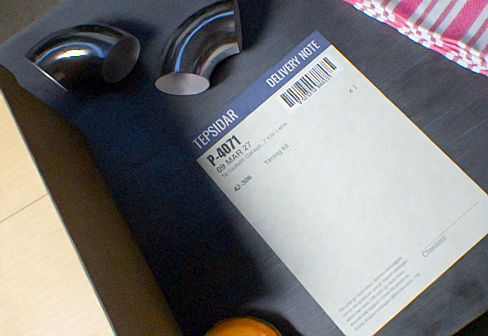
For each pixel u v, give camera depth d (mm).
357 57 620
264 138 613
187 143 626
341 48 626
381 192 578
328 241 574
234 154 614
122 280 482
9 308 404
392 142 589
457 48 584
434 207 566
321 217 582
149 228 609
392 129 593
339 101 610
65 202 443
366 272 560
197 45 587
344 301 557
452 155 577
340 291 560
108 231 526
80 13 691
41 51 612
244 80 635
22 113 468
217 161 615
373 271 560
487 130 578
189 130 630
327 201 585
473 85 592
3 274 411
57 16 695
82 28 615
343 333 551
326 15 638
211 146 620
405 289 551
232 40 596
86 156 610
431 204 567
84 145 630
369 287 556
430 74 602
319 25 637
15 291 406
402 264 557
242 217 596
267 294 572
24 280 407
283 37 640
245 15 655
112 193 626
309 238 578
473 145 576
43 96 670
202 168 616
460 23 598
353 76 614
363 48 622
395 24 617
